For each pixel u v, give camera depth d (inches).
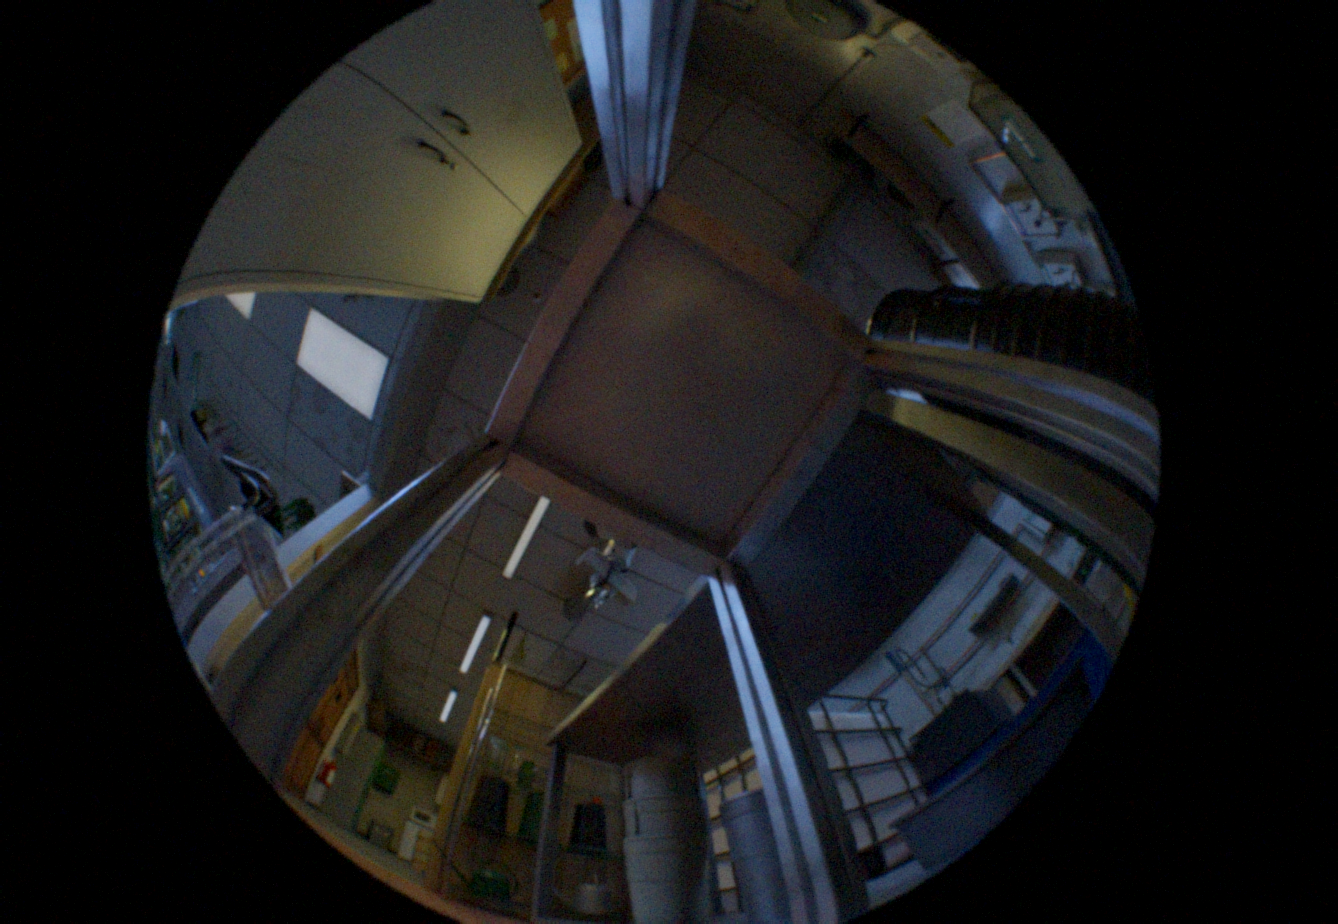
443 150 21.31
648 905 11.99
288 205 10.24
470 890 21.63
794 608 25.88
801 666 28.73
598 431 17.35
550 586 115.44
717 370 16.60
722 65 56.03
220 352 75.17
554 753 30.92
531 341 14.39
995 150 28.17
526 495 104.05
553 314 14.07
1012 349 10.47
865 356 14.93
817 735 43.64
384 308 82.79
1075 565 35.97
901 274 85.10
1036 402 5.76
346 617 4.95
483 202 34.03
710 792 47.45
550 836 20.47
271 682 2.57
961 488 23.25
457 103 17.48
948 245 63.77
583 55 37.76
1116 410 2.97
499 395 94.01
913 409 15.26
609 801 61.91
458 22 7.85
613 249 13.28
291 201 10.26
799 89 53.09
